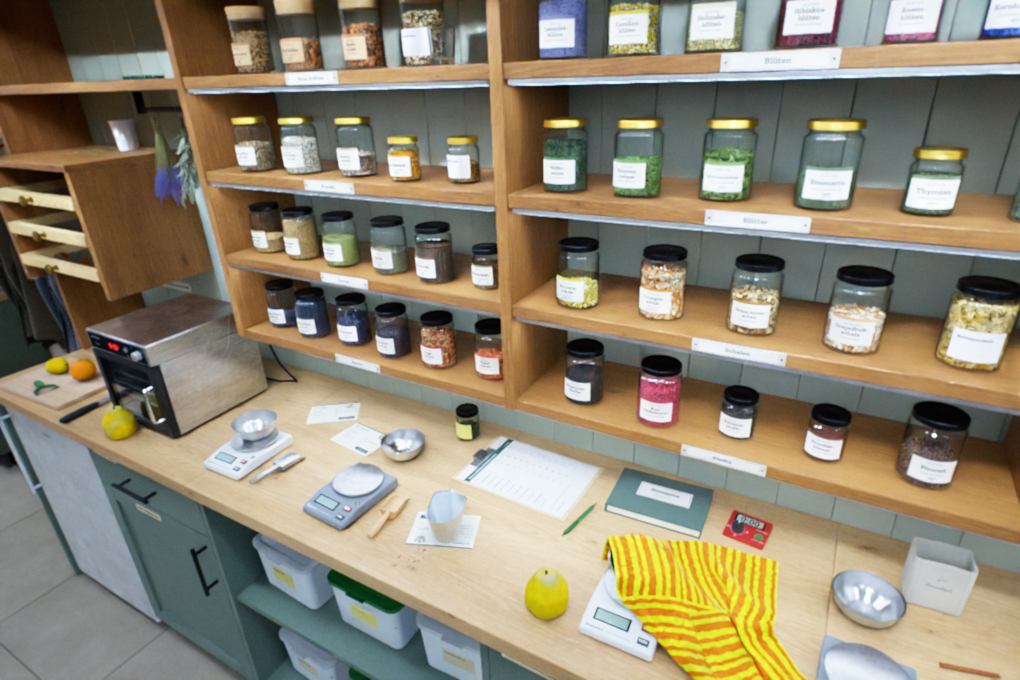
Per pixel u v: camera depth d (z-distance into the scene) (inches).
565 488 57.00
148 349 62.51
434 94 55.44
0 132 78.27
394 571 48.53
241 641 70.85
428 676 57.59
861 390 46.46
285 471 61.37
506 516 53.97
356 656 59.86
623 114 47.48
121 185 71.66
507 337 48.57
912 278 41.82
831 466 41.11
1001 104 36.00
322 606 65.65
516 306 47.12
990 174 37.52
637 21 36.29
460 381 54.33
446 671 57.46
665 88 45.17
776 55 31.92
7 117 78.08
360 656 59.84
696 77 34.42
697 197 40.06
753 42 41.18
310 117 54.56
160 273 77.68
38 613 90.42
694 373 53.05
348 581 60.67
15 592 94.36
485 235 58.66
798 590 45.28
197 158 59.78
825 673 37.75
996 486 38.60
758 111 42.64
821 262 44.39
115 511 75.58
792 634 41.86
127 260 73.85
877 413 46.50
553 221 50.93
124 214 72.56
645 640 40.65
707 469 56.18
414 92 56.45
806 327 41.26
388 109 58.70
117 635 86.29
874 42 37.89
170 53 55.82
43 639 86.14
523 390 51.99
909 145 39.02
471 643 53.47
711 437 44.80
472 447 64.00
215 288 85.90
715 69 33.70
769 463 41.67
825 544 49.43
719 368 51.67
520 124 43.34
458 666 55.96
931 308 41.94
